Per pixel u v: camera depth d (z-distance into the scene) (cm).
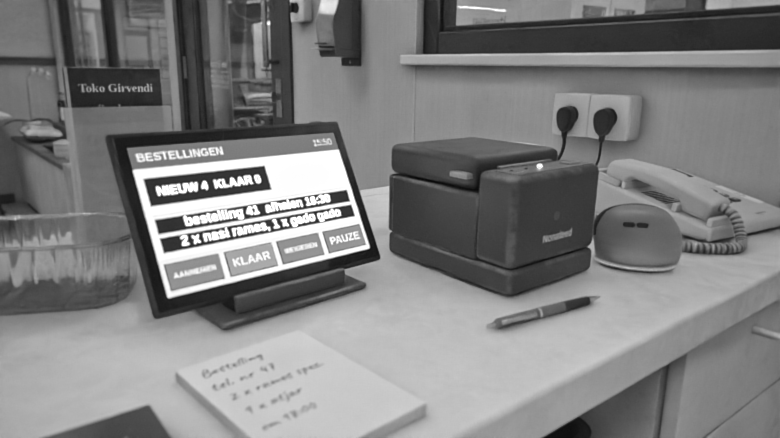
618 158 120.5
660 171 86.1
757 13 101.9
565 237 63.0
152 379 43.6
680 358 64.4
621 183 91.5
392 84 170.9
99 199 71.7
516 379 44.3
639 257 67.4
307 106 207.3
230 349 48.3
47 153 383.2
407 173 68.3
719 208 79.9
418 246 68.3
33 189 434.3
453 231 63.6
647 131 115.2
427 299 59.2
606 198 91.5
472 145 68.9
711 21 106.1
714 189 93.1
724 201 80.6
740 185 103.9
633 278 66.0
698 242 80.2
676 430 66.0
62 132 449.3
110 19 382.8
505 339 50.7
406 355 47.7
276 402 39.2
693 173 109.7
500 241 58.7
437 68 156.1
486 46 145.7
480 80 145.4
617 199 89.9
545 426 43.8
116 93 71.1
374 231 83.2
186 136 56.1
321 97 199.8
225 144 58.3
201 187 55.4
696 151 108.7
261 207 58.6
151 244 51.2
